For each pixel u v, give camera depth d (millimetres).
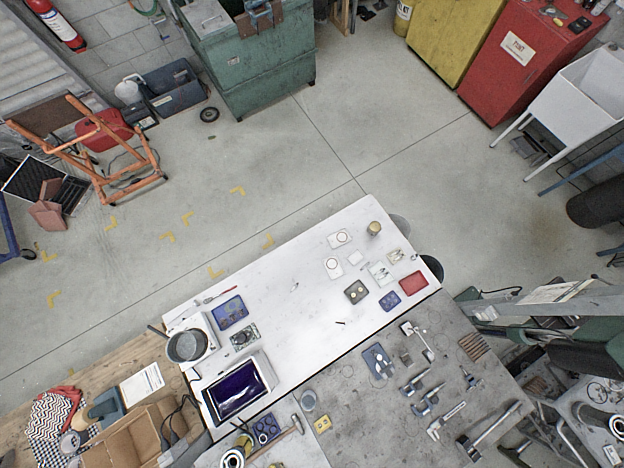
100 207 2577
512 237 2421
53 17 2006
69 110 1885
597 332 899
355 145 2749
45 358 2170
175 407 1323
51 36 2198
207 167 2696
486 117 2691
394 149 2727
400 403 1248
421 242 2419
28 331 2236
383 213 1543
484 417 1226
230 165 2699
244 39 2152
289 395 1265
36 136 1892
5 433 1323
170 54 2769
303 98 2947
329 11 3322
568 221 2459
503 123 2803
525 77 2201
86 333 2224
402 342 1329
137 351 1429
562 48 1903
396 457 1184
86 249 2449
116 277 2364
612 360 799
